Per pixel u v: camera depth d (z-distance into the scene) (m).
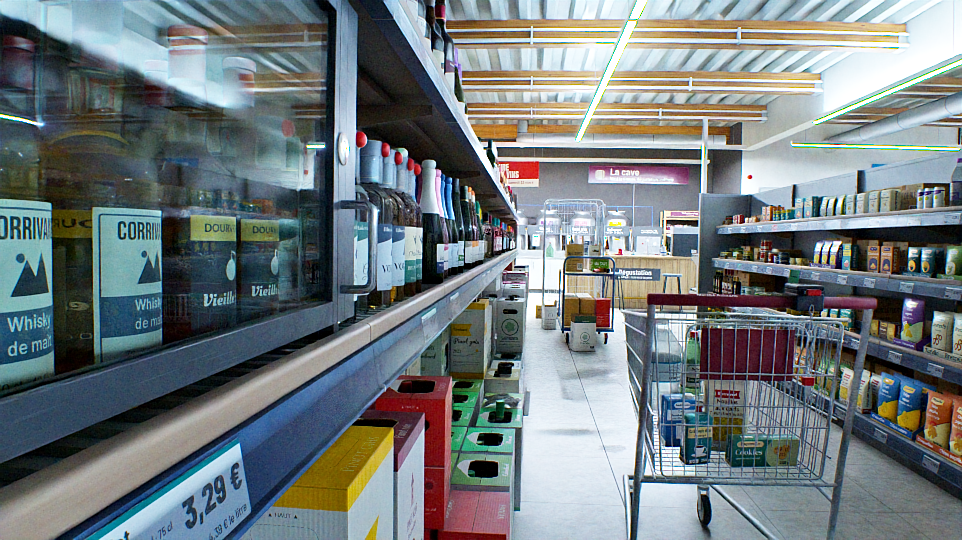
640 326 1.903
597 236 8.906
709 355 1.650
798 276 4.634
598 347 6.671
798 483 1.660
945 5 5.963
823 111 8.726
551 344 6.822
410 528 1.113
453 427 2.163
